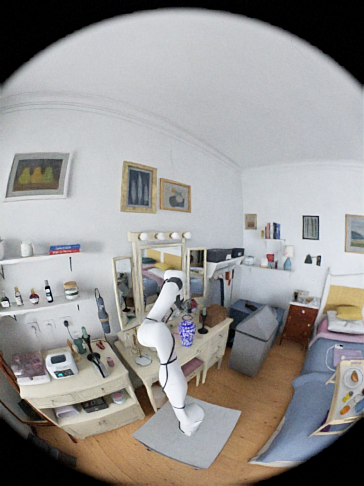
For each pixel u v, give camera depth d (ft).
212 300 5.736
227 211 6.661
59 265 2.498
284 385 3.146
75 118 2.073
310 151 3.889
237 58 1.023
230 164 6.609
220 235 6.365
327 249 4.822
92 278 3.033
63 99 1.552
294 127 2.897
